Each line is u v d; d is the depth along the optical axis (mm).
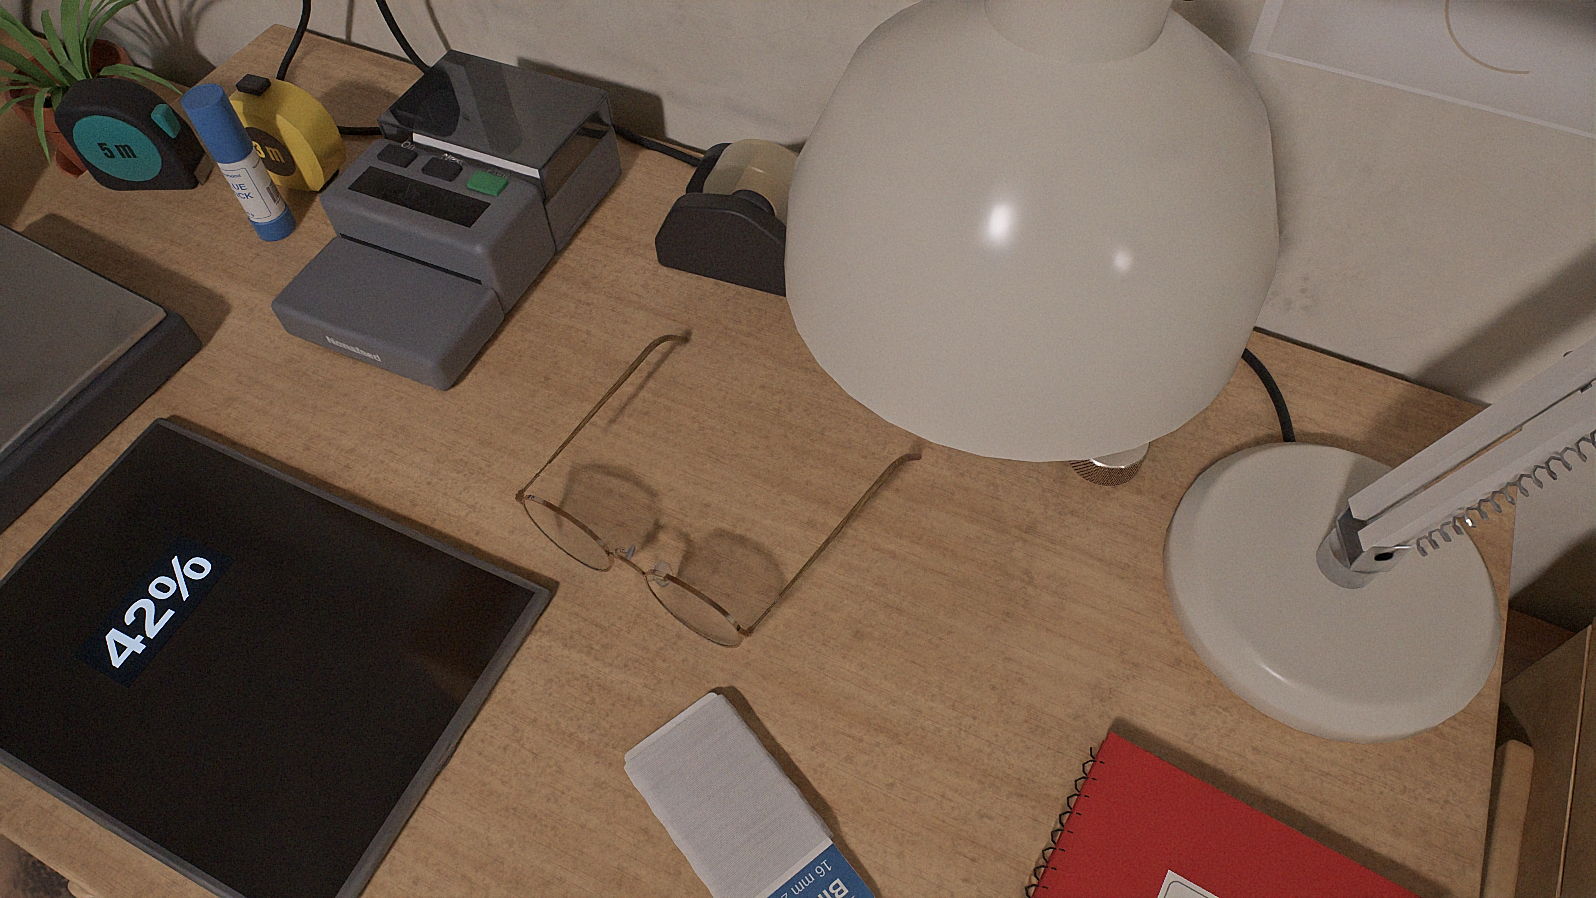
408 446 516
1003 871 399
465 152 576
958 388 250
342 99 677
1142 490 500
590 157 583
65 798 407
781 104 612
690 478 504
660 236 565
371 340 518
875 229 243
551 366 545
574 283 579
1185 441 516
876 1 529
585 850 404
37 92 748
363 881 391
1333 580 440
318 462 510
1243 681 428
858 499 497
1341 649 425
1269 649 426
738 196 537
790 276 288
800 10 554
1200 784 405
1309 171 495
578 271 585
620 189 624
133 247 599
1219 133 233
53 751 417
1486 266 491
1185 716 434
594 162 589
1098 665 448
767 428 521
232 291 578
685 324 561
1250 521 461
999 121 226
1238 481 474
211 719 425
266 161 606
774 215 552
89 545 474
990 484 502
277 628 449
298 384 539
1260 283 255
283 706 429
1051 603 465
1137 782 406
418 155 556
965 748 427
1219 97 236
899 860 402
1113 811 399
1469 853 401
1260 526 459
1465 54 421
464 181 543
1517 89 422
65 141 738
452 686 434
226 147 543
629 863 401
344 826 401
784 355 549
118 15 854
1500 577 471
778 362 546
